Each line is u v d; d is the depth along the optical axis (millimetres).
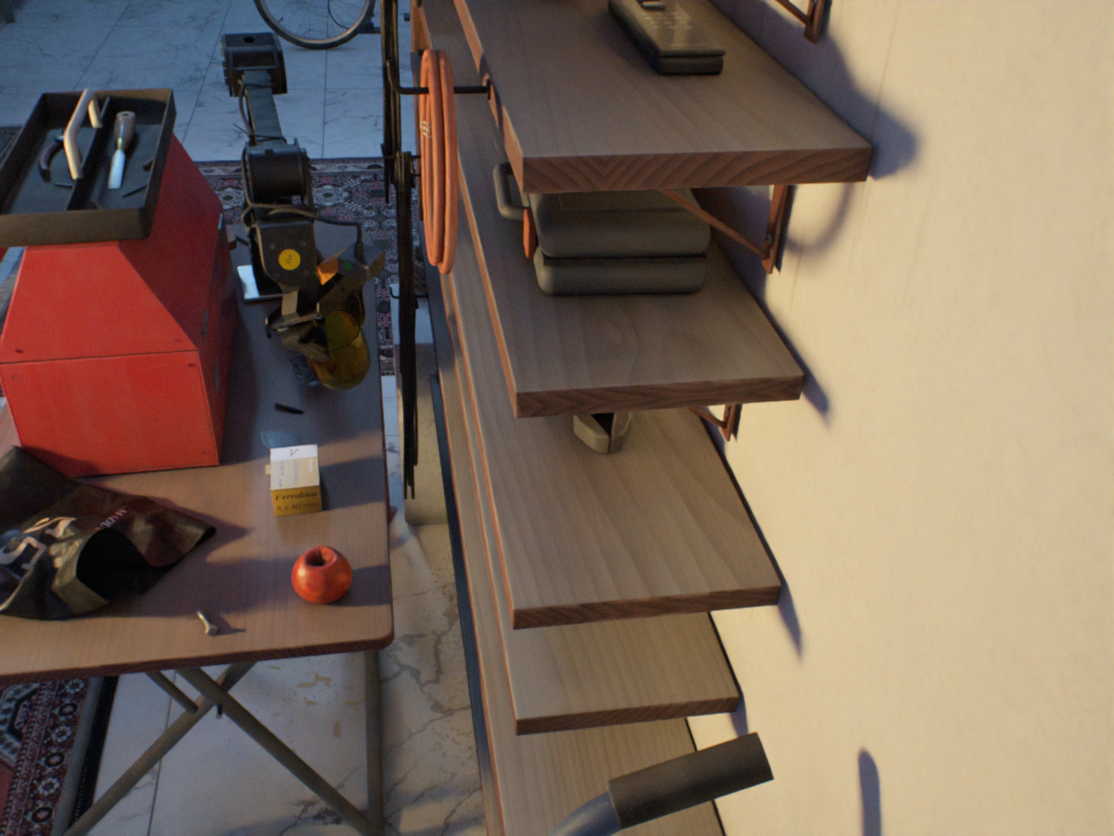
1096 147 421
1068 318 444
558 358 722
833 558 700
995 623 513
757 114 634
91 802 1896
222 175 4279
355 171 4356
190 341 1426
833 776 722
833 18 648
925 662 584
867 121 613
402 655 2211
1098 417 429
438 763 1993
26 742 1995
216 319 1638
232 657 1264
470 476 1405
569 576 783
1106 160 416
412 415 1935
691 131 606
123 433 1488
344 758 1995
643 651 938
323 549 1325
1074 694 455
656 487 874
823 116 635
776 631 815
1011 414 489
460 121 1106
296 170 1223
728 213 866
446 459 2029
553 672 915
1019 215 474
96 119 1575
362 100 5117
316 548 1325
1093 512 436
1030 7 457
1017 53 468
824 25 662
